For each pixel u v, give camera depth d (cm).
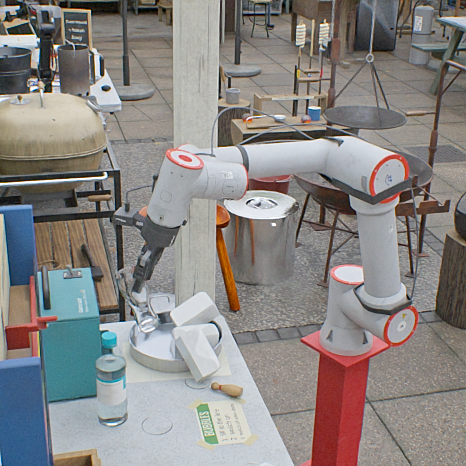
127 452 160.8
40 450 92.3
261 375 316.6
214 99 191.6
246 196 397.1
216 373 187.2
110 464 157.4
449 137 625.2
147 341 199.4
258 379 314.0
